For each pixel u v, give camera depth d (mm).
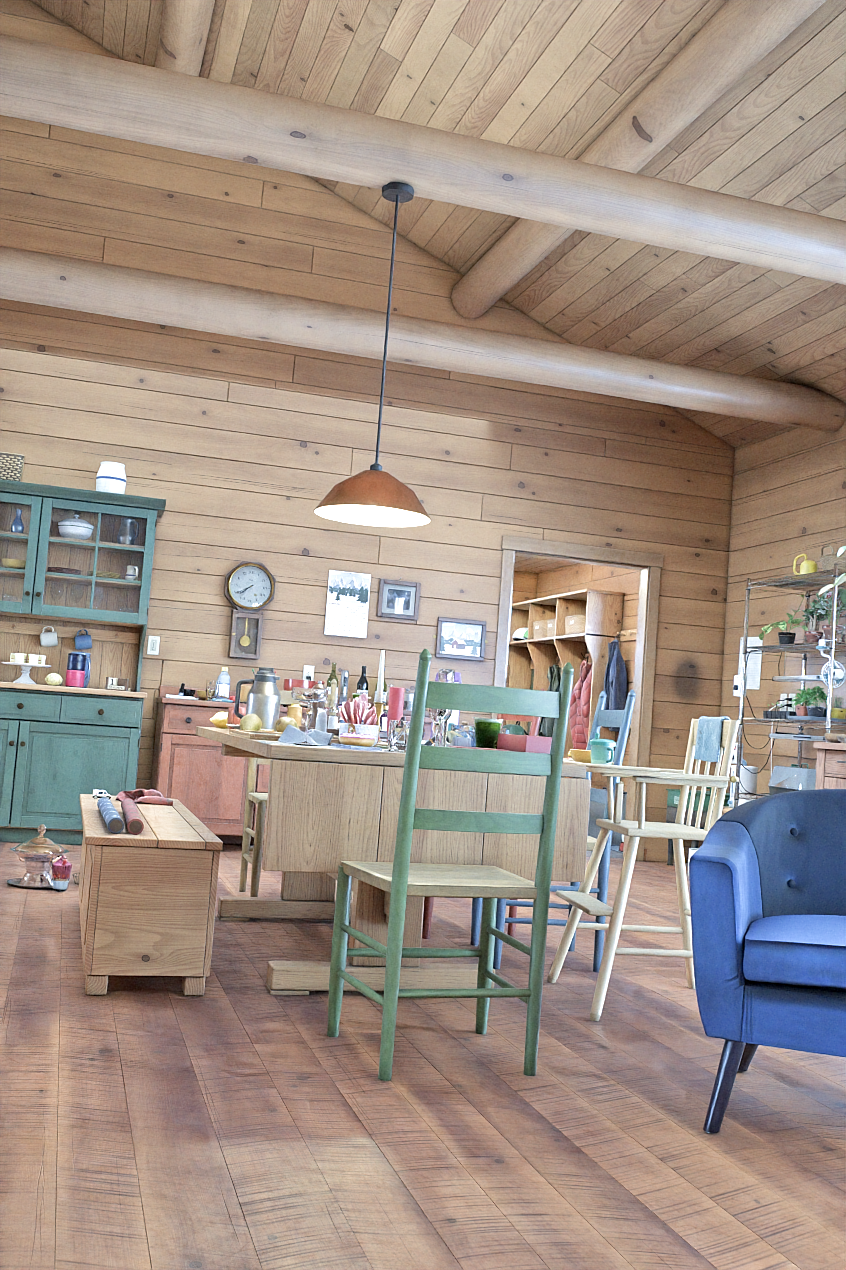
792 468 7945
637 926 4090
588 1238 2023
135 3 6903
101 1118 2428
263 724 4531
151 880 3478
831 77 5020
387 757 3390
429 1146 2410
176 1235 1918
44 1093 2553
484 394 8145
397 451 7946
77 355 7383
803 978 2594
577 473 8314
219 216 7684
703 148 5814
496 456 8147
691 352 7697
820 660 7454
